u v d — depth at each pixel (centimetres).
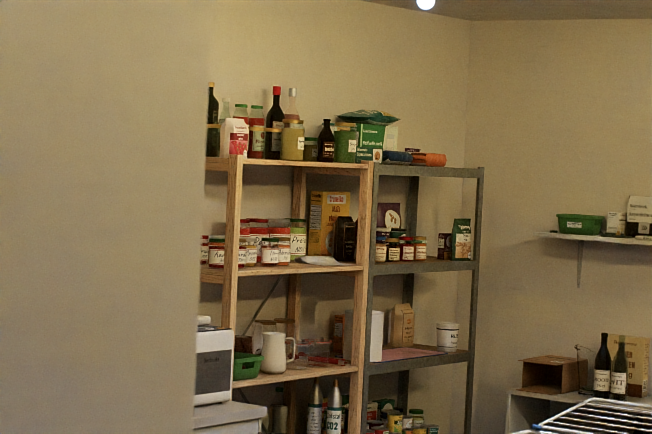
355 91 716.7
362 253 660.6
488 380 786.5
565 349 761.5
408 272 687.5
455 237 722.0
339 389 720.9
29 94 196.2
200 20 220.8
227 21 643.0
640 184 738.6
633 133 740.6
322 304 706.5
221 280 595.5
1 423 195.8
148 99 213.4
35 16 196.2
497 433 783.5
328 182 704.6
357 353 662.2
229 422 564.4
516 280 777.2
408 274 757.1
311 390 666.6
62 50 200.2
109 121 207.7
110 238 209.2
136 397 215.0
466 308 793.9
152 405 217.7
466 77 791.7
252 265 619.4
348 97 712.7
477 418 790.2
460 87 787.7
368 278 663.6
